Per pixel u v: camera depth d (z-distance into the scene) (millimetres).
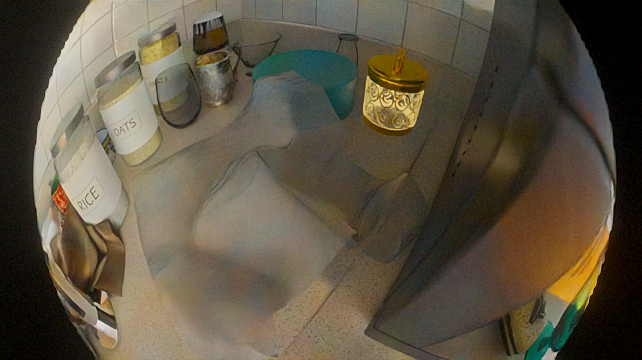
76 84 261
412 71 360
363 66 533
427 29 404
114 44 328
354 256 278
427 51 437
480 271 65
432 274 88
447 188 204
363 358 198
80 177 176
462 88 424
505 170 54
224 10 576
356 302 241
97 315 140
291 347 205
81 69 256
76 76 248
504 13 112
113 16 265
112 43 319
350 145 399
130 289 214
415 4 381
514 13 72
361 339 212
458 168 182
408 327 129
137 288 218
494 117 96
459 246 70
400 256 277
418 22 405
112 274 217
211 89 425
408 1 385
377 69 353
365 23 474
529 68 50
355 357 199
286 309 233
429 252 135
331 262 271
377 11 438
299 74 403
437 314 98
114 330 153
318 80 389
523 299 58
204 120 439
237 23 630
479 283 68
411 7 390
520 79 58
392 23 440
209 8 528
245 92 505
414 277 128
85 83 295
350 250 282
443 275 79
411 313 113
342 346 207
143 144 339
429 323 109
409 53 449
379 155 387
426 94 486
